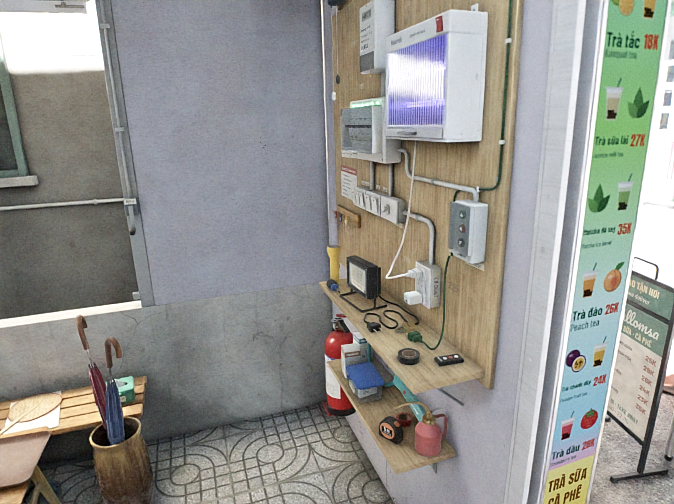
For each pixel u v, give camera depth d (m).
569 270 0.883
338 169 1.975
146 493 1.763
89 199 2.666
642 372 1.874
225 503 1.862
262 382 2.370
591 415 1.034
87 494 1.913
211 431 2.314
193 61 1.864
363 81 1.596
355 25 1.604
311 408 2.486
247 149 2.032
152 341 2.117
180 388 2.226
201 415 2.303
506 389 1.046
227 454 2.147
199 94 1.905
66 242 2.685
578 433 1.036
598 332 0.964
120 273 2.837
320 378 2.484
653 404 1.810
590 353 0.973
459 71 0.939
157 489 1.940
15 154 2.445
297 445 2.199
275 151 2.077
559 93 0.794
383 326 1.348
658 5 0.789
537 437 1.027
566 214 0.874
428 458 1.278
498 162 0.957
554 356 0.948
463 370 1.098
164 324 2.115
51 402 1.898
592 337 0.961
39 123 2.478
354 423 2.251
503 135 0.926
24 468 1.394
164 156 1.924
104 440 1.773
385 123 1.337
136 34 1.768
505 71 0.891
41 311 2.737
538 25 0.823
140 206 1.944
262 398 2.396
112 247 2.781
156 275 2.044
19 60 2.369
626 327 1.956
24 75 2.395
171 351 2.161
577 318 0.929
